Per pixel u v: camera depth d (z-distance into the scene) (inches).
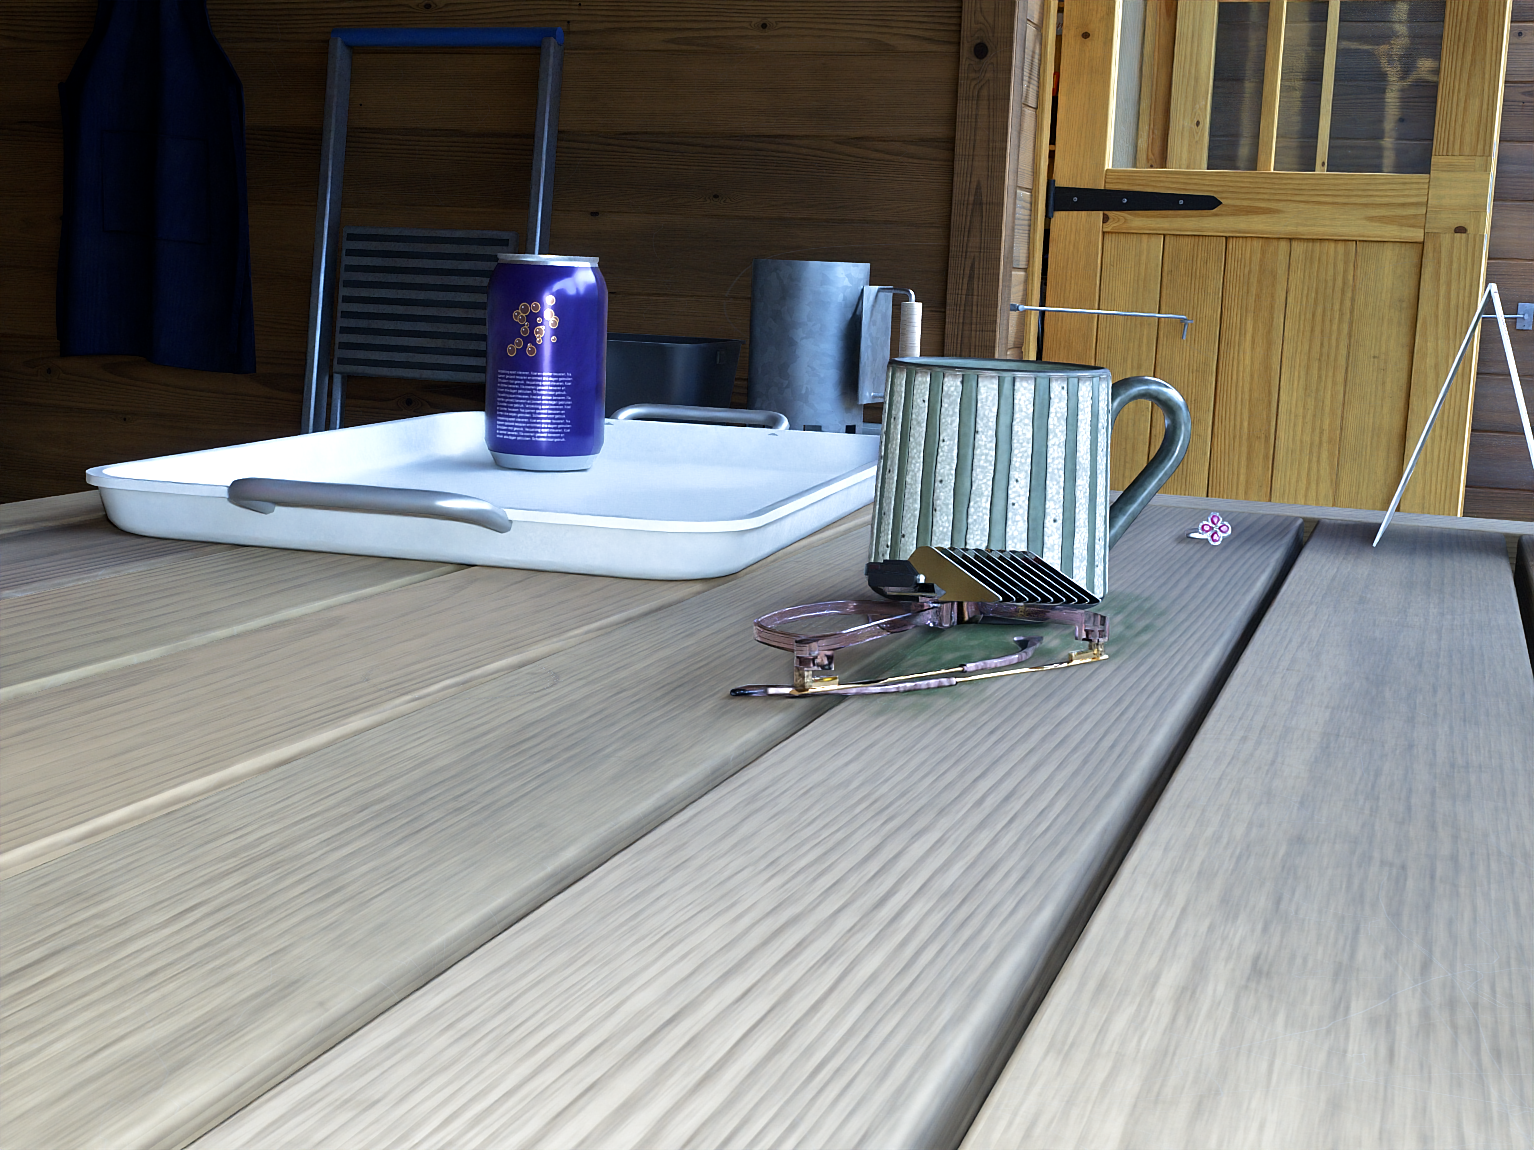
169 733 19.07
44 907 14.05
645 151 119.53
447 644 23.85
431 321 121.79
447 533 29.52
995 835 16.77
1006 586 22.30
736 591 28.45
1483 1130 11.30
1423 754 20.27
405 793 17.32
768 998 12.87
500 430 41.48
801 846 16.23
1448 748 20.58
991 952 13.91
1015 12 110.56
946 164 113.51
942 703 21.73
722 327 119.44
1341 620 28.07
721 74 117.27
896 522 26.46
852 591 28.85
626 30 118.88
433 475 40.36
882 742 19.86
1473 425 168.11
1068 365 27.87
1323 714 21.95
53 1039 11.77
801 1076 11.67
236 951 13.33
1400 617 28.52
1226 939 14.38
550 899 14.74
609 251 121.21
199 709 20.09
